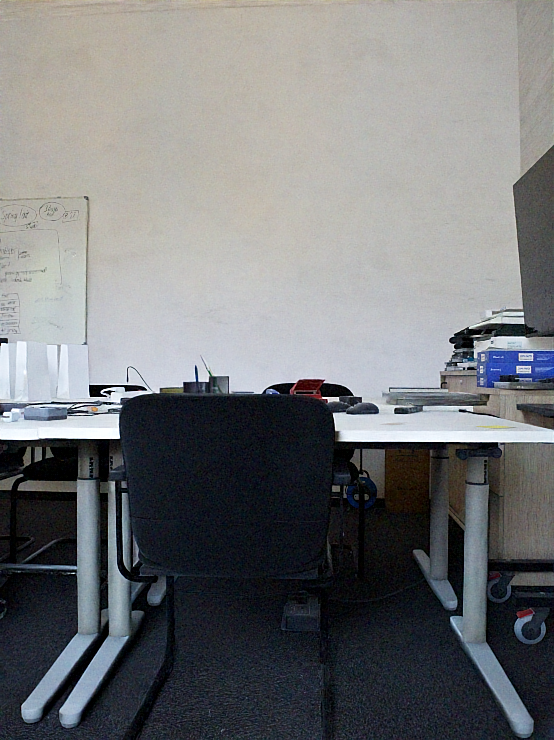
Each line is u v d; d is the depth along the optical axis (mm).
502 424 1619
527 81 3879
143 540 1443
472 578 1888
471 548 1891
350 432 1434
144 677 1766
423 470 3938
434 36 4094
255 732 1492
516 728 1460
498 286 4063
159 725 1517
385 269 4112
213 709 1598
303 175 4150
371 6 4122
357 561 2818
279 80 4162
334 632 2099
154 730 1495
